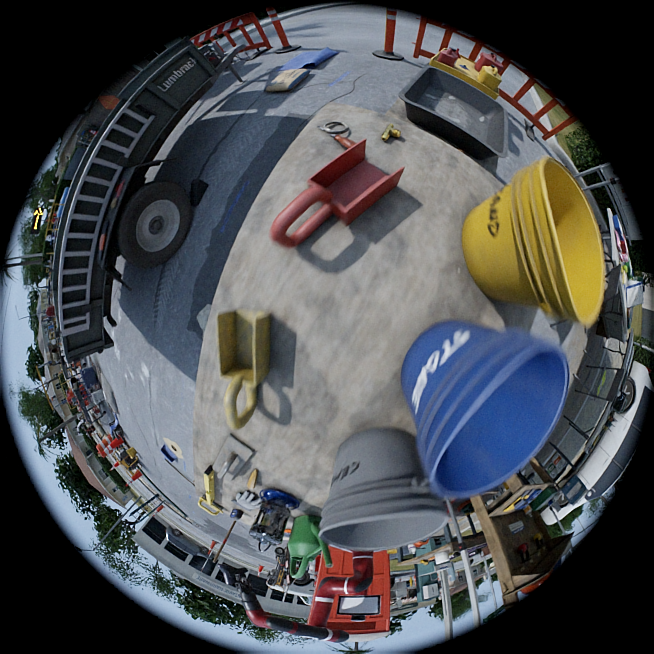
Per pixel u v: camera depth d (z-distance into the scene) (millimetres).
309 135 276
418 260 318
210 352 419
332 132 257
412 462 288
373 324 356
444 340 256
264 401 427
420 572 1154
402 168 221
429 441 180
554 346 100
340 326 365
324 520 227
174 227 999
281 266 353
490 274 240
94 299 637
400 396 381
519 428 187
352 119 251
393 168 278
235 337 391
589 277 86
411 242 312
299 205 221
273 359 398
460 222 285
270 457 475
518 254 152
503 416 237
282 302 369
